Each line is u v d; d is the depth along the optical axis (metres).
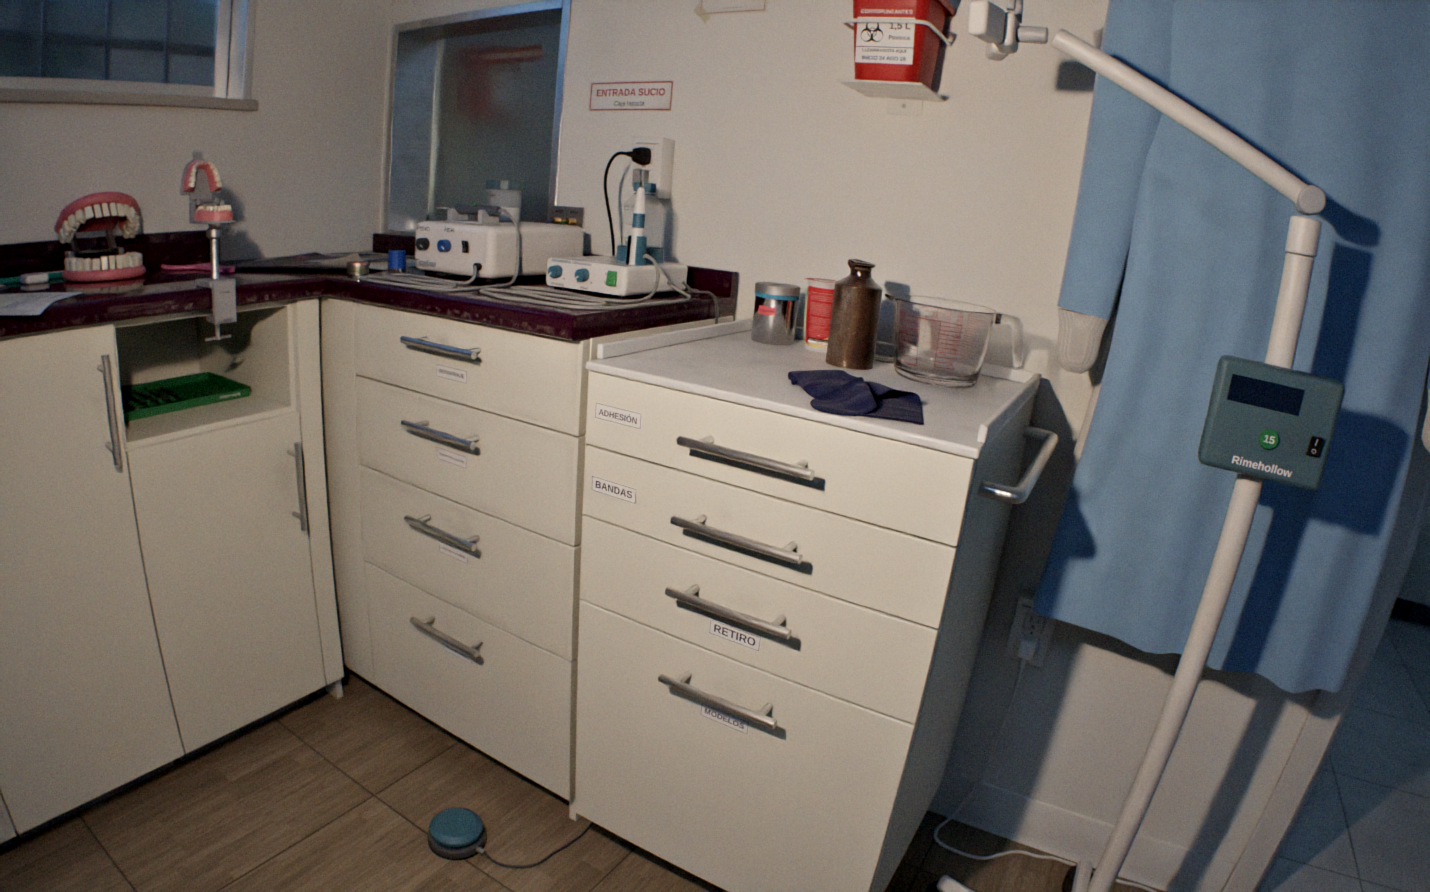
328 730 1.514
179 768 1.321
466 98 1.860
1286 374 0.711
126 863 1.077
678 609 1.044
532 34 1.716
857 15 1.096
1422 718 1.721
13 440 0.939
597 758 1.195
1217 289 0.886
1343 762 1.562
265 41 1.515
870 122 1.253
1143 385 0.969
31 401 0.953
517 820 1.352
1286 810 1.089
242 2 1.460
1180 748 1.186
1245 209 0.842
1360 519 0.843
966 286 1.235
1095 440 1.019
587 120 1.539
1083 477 1.038
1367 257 0.779
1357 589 0.863
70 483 1.029
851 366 1.133
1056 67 1.079
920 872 1.295
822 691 0.956
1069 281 1.001
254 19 1.476
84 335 1.005
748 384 0.979
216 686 1.325
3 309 0.885
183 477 1.202
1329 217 0.787
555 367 1.131
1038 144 1.123
